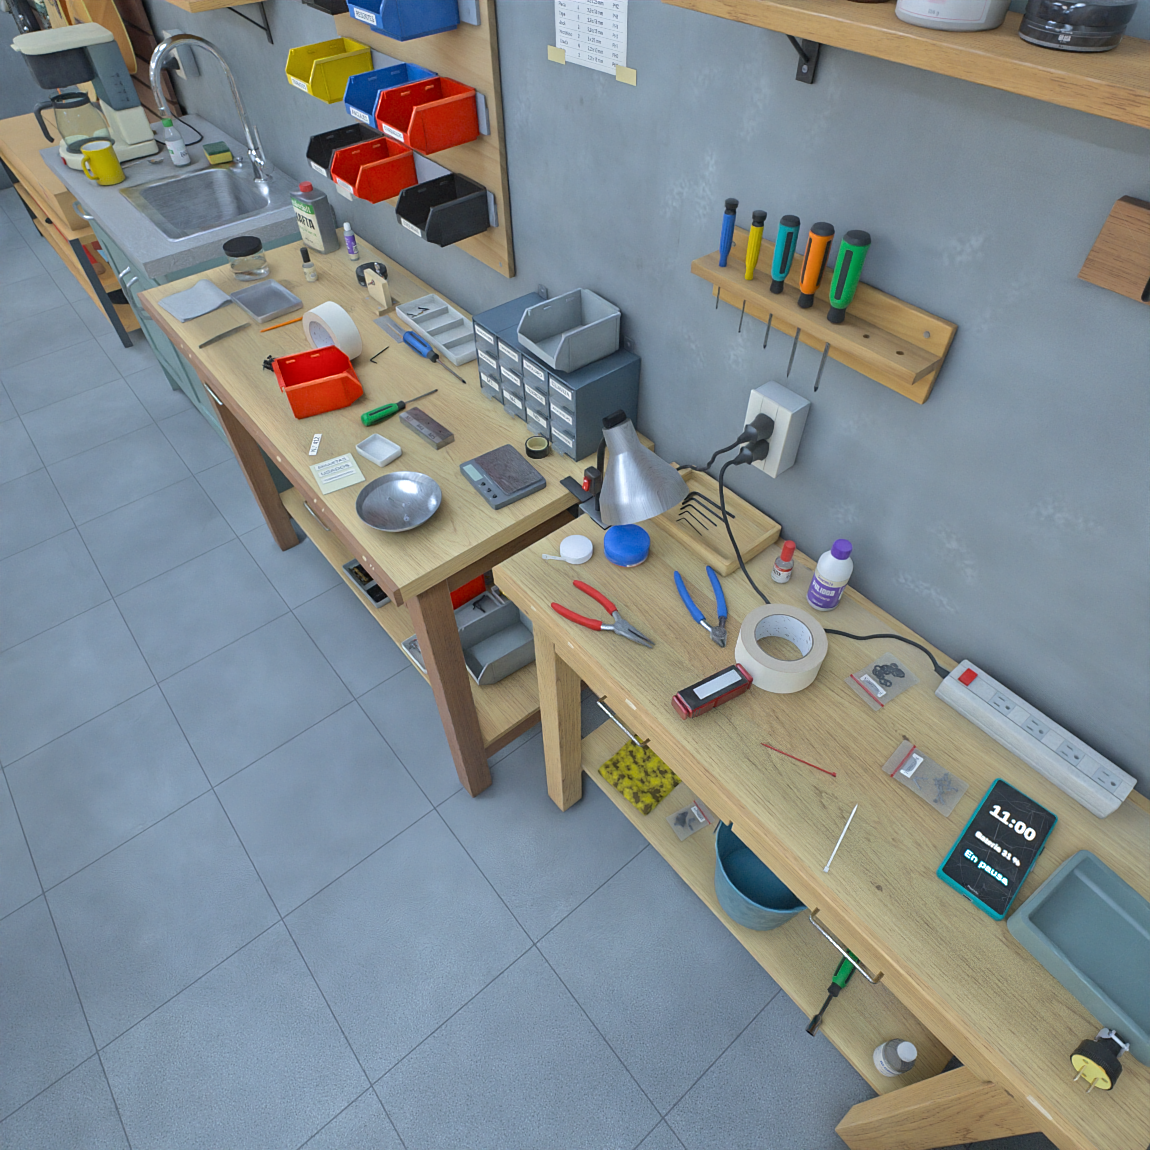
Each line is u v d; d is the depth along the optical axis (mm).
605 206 1128
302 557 2318
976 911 808
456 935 1583
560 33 1023
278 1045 1448
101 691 1994
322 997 1504
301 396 1349
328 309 1425
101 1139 1347
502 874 1668
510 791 1800
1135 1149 667
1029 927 759
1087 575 815
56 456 2656
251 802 1783
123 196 1985
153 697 1981
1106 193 629
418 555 1153
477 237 1426
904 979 771
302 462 1303
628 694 995
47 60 1923
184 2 1544
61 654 2075
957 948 783
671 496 1044
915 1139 1075
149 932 1587
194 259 1795
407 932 1587
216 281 1745
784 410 989
